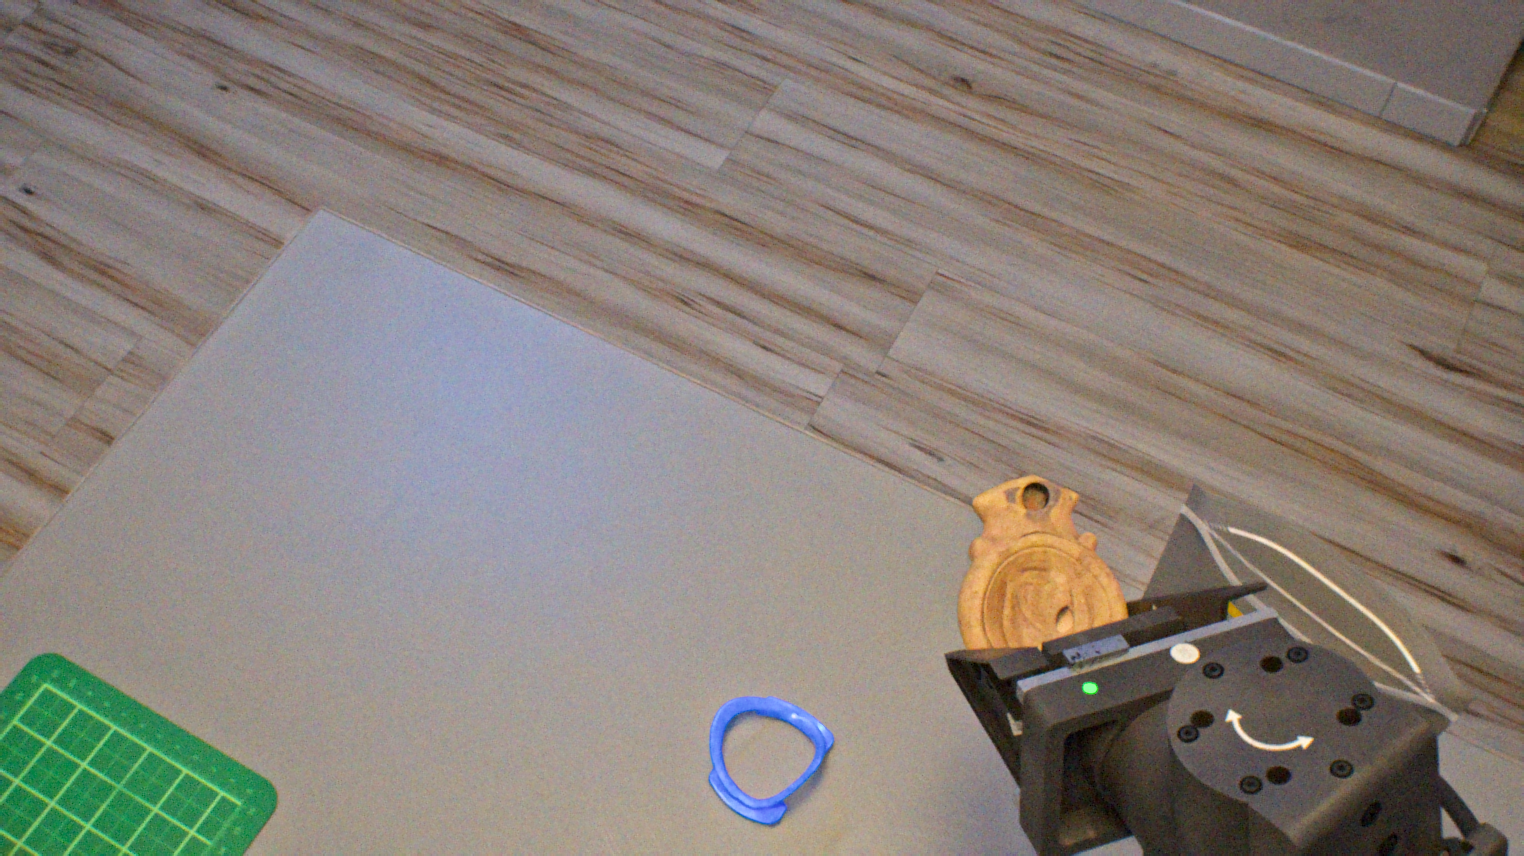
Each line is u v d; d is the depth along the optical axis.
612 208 2.209
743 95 2.312
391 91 2.312
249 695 0.950
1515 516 1.979
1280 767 0.463
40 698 0.946
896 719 0.945
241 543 1.000
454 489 1.019
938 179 2.237
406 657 0.963
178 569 0.991
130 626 0.972
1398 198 2.225
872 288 2.144
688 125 2.283
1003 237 2.188
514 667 0.960
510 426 1.043
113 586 0.985
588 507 1.014
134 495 1.016
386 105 2.299
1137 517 1.975
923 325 2.115
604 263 2.162
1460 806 0.555
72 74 2.325
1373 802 0.457
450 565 0.993
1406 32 2.172
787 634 0.971
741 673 0.959
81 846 0.902
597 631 0.972
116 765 0.926
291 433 1.039
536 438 1.038
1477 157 2.262
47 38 2.359
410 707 0.947
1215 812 0.469
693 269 2.158
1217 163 2.254
